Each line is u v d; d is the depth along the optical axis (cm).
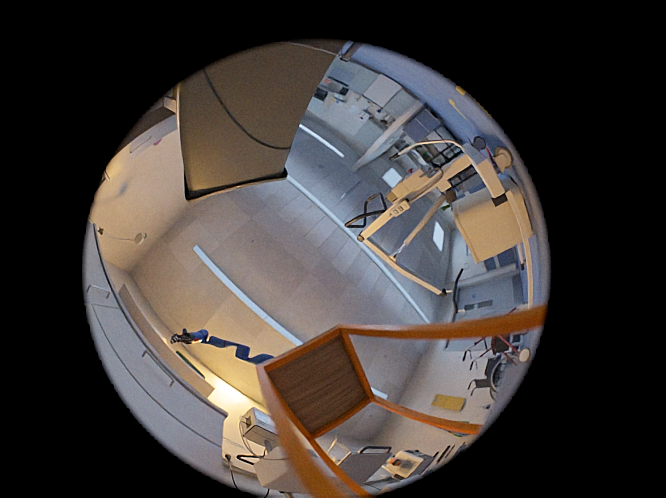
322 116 357.3
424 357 311.2
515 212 30.3
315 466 8.2
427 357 303.9
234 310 204.5
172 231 187.3
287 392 47.0
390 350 286.2
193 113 22.1
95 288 19.3
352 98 269.3
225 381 172.6
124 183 63.8
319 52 15.6
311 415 47.1
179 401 28.8
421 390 247.8
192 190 52.4
